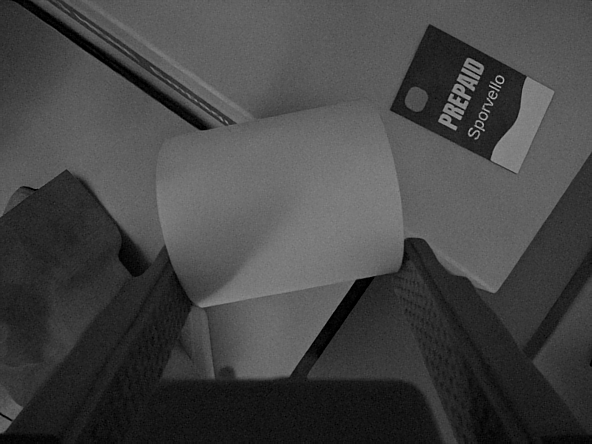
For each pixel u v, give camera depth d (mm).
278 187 126
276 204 126
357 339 850
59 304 389
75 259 400
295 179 126
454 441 443
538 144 227
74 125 396
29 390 400
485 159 225
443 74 220
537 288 473
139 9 206
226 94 212
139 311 111
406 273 140
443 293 116
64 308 386
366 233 129
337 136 129
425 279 124
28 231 370
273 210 126
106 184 402
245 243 128
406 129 221
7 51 388
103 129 399
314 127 133
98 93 397
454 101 221
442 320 107
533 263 506
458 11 220
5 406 1025
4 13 385
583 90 228
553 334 402
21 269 372
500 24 222
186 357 362
